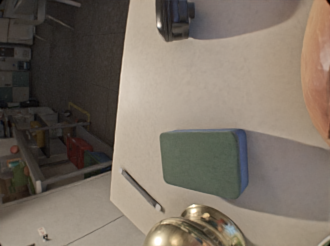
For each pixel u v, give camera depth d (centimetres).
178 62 22.0
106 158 166.0
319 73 8.4
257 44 15.8
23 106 397.4
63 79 287.4
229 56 17.7
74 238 79.6
